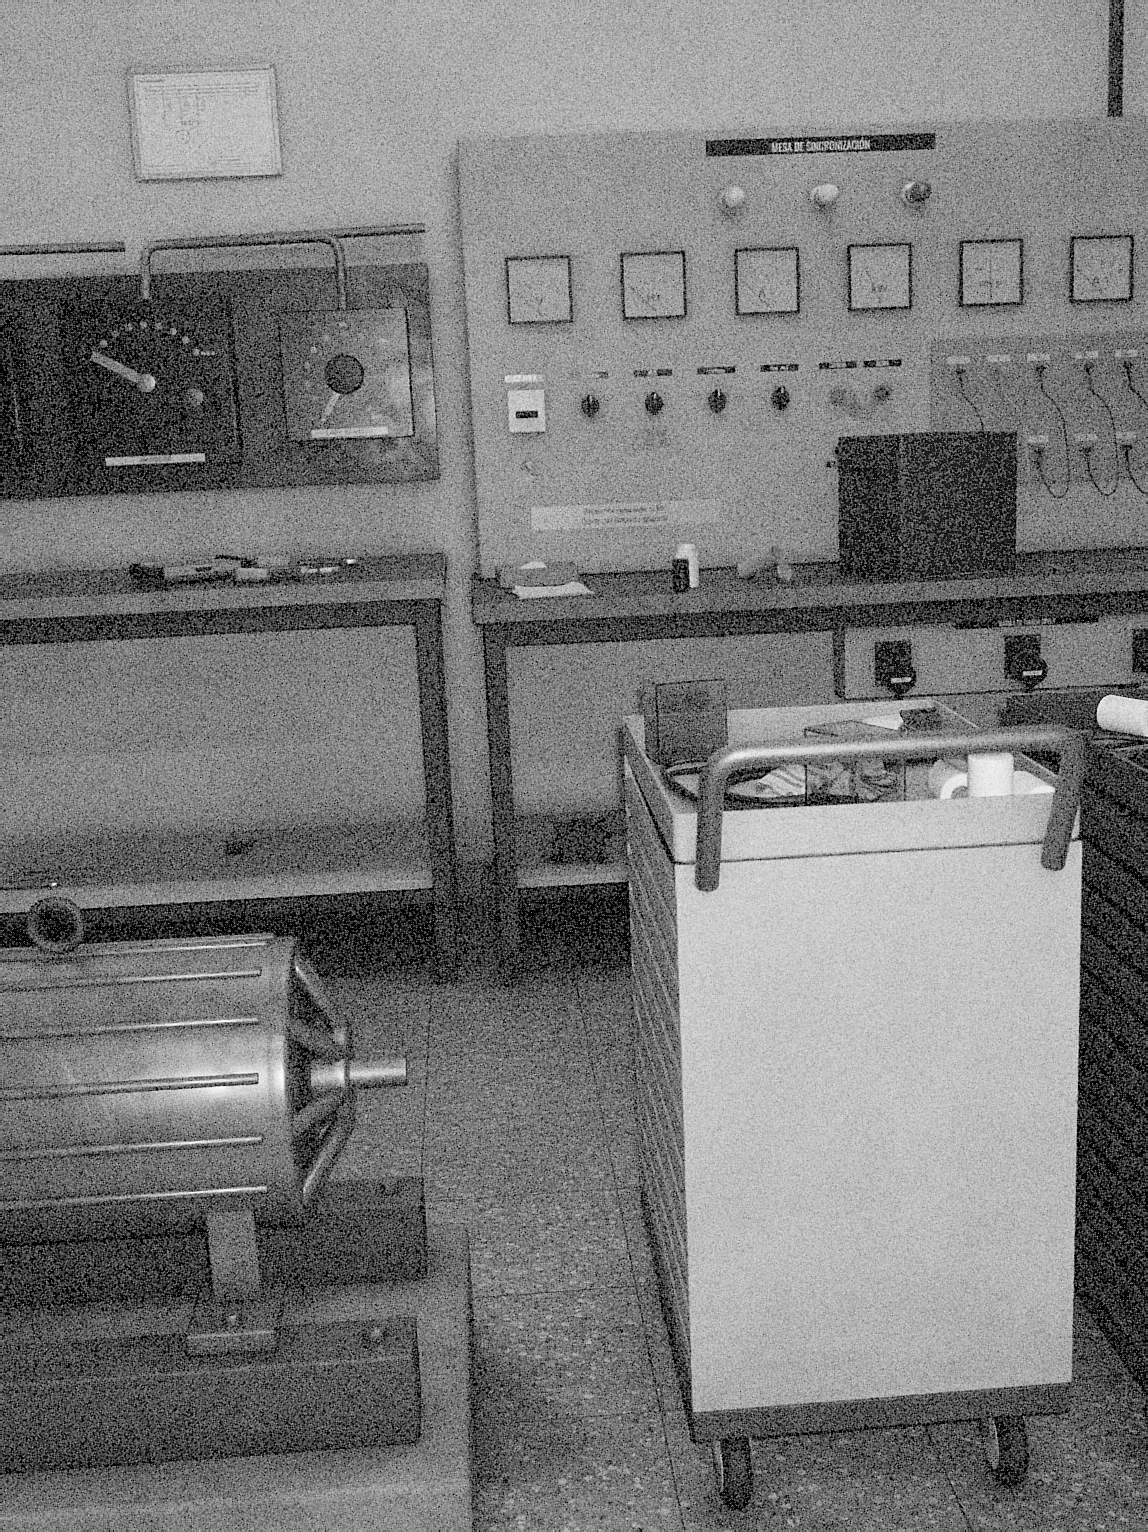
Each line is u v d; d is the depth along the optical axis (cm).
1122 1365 209.8
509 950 355.7
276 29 375.8
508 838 351.0
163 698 403.4
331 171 382.5
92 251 378.2
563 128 384.0
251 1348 173.9
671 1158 184.7
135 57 374.9
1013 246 376.2
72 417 376.2
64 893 359.8
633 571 385.0
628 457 379.8
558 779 413.8
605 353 375.0
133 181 380.0
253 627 343.3
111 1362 173.6
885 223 373.5
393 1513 168.2
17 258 381.6
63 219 380.6
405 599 340.9
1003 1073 171.9
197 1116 172.0
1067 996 170.7
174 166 379.4
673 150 367.4
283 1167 173.9
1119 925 183.7
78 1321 201.4
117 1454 172.5
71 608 336.7
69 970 179.9
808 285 375.0
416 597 340.9
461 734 409.9
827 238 373.3
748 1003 168.6
